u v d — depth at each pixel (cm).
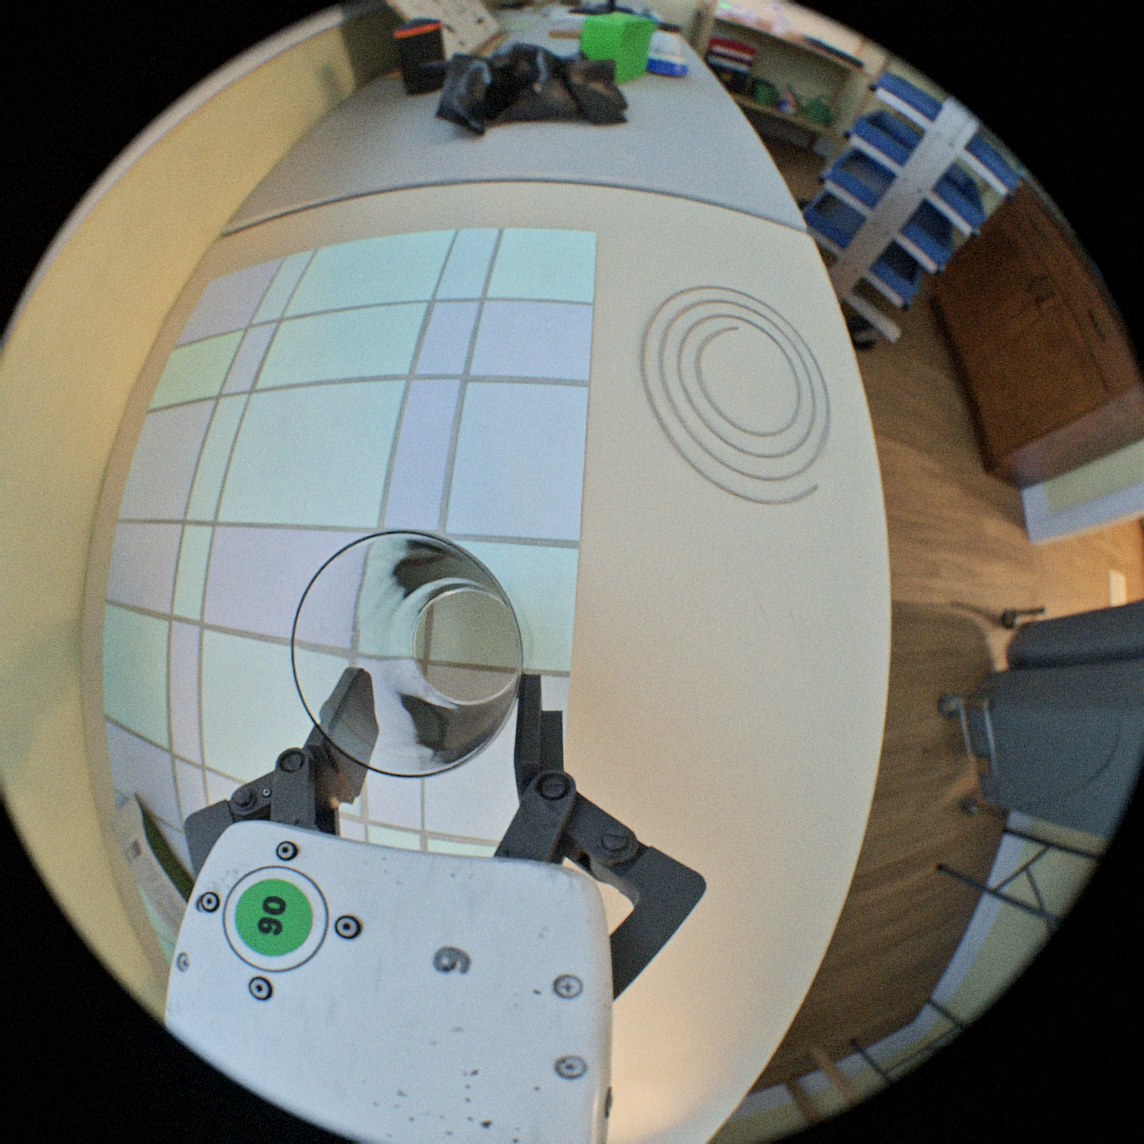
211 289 24.0
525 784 11.2
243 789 9.4
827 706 21.1
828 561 22.3
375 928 5.9
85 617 19.3
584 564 21.7
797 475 23.0
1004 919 63.2
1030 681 65.3
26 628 12.9
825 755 20.6
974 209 40.6
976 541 104.1
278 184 26.8
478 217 25.4
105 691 18.5
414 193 26.0
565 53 35.4
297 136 28.6
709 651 21.3
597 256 25.0
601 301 24.3
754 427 23.4
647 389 23.1
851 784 20.4
